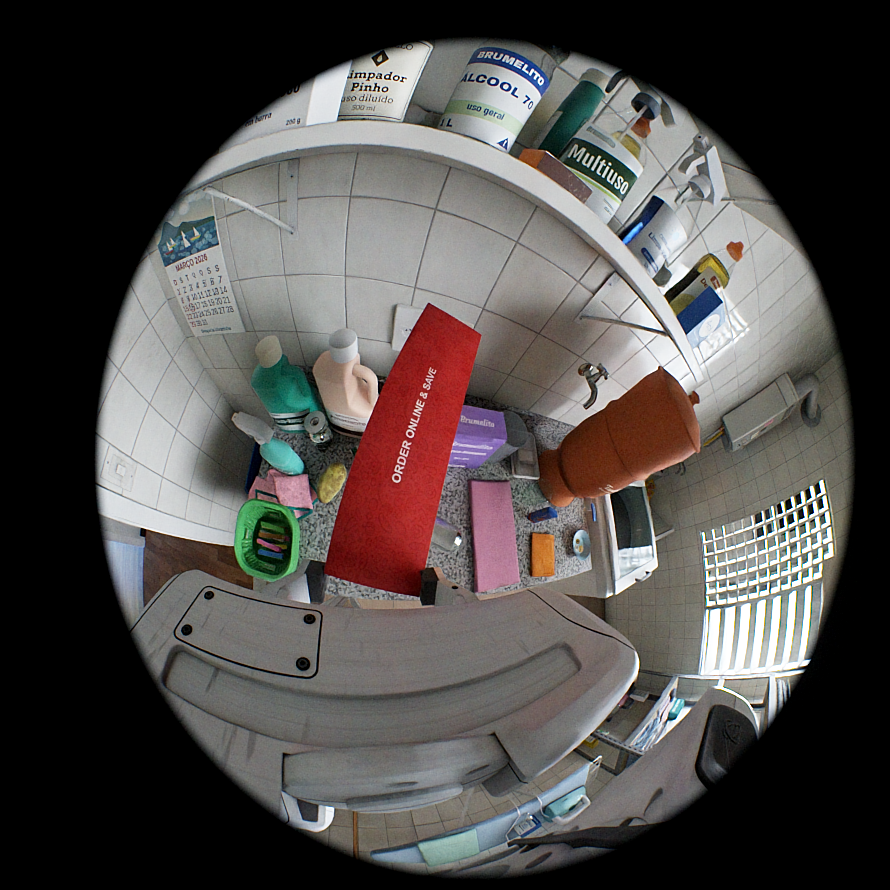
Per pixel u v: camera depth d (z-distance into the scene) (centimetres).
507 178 7.1
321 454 47.4
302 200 12.0
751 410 46.8
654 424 35.0
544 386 62.0
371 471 11.7
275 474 38.2
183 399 21.5
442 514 56.0
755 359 28.4
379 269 29.0
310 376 47.2
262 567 30.9
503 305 38.6
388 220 21.1
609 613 163.0
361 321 38.5
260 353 23.4
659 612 113.9
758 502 54.0
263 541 30.5
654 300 13.4
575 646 6.1
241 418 22.6
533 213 21.4
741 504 68.2
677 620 95.1
